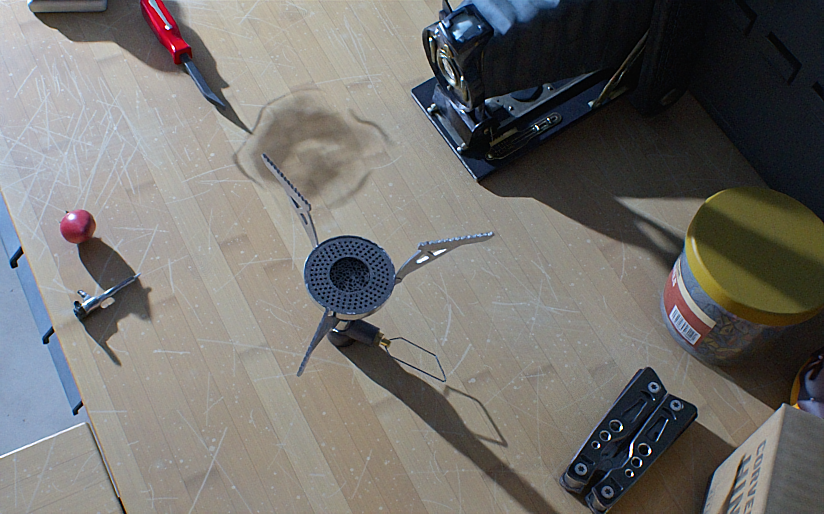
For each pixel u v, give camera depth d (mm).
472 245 730
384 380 664
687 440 668
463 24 645
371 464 632
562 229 747
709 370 699
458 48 640
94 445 617
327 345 672
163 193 720
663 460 659
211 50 798
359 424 645
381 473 630
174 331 664
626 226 756
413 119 786
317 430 640
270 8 830
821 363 670
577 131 800
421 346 681
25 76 761
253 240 709
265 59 800
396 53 821
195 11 818
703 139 813
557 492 638
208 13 818
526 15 675
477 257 725
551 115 773
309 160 752
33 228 692
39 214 698
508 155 761
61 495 598
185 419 633
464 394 666
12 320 1684
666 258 745
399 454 638
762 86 759
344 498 618
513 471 642
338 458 632
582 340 699
